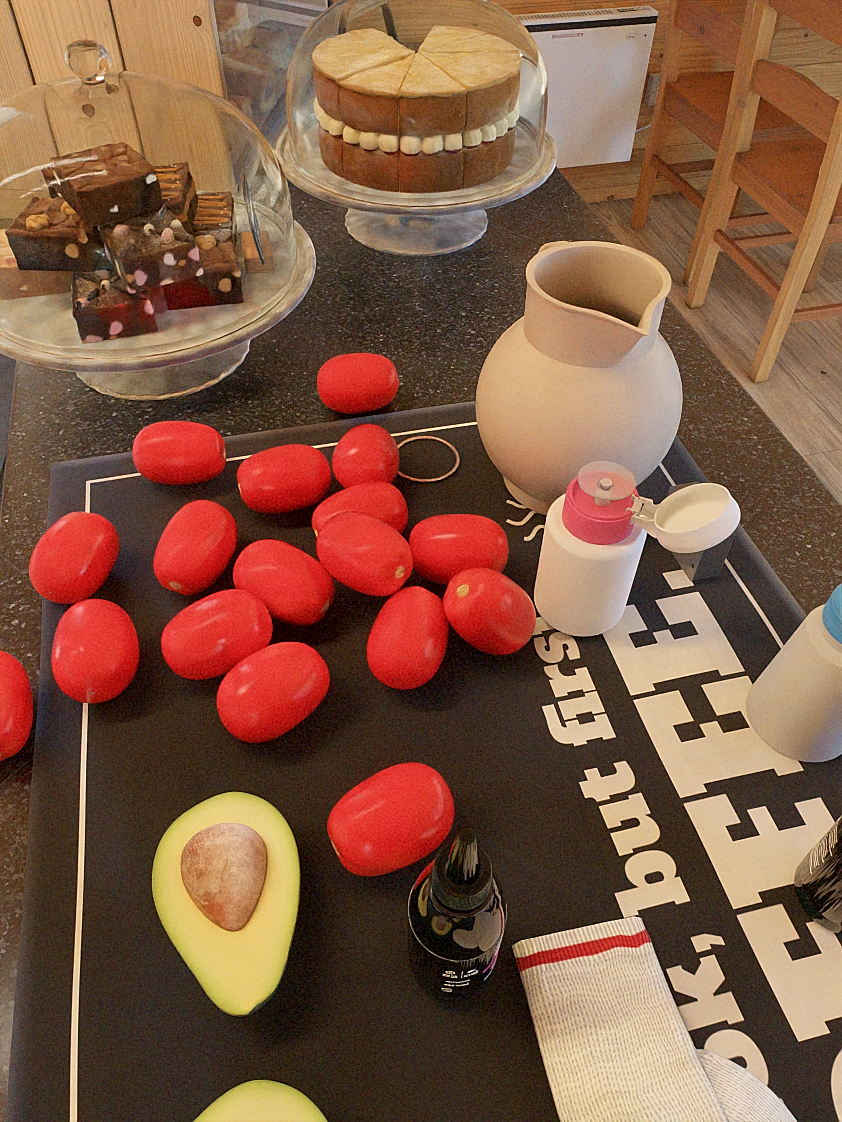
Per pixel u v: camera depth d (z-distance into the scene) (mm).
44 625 544
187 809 461
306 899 429
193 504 553
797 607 558
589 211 945
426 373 737
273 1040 386
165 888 404
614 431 528
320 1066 379
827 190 1868
